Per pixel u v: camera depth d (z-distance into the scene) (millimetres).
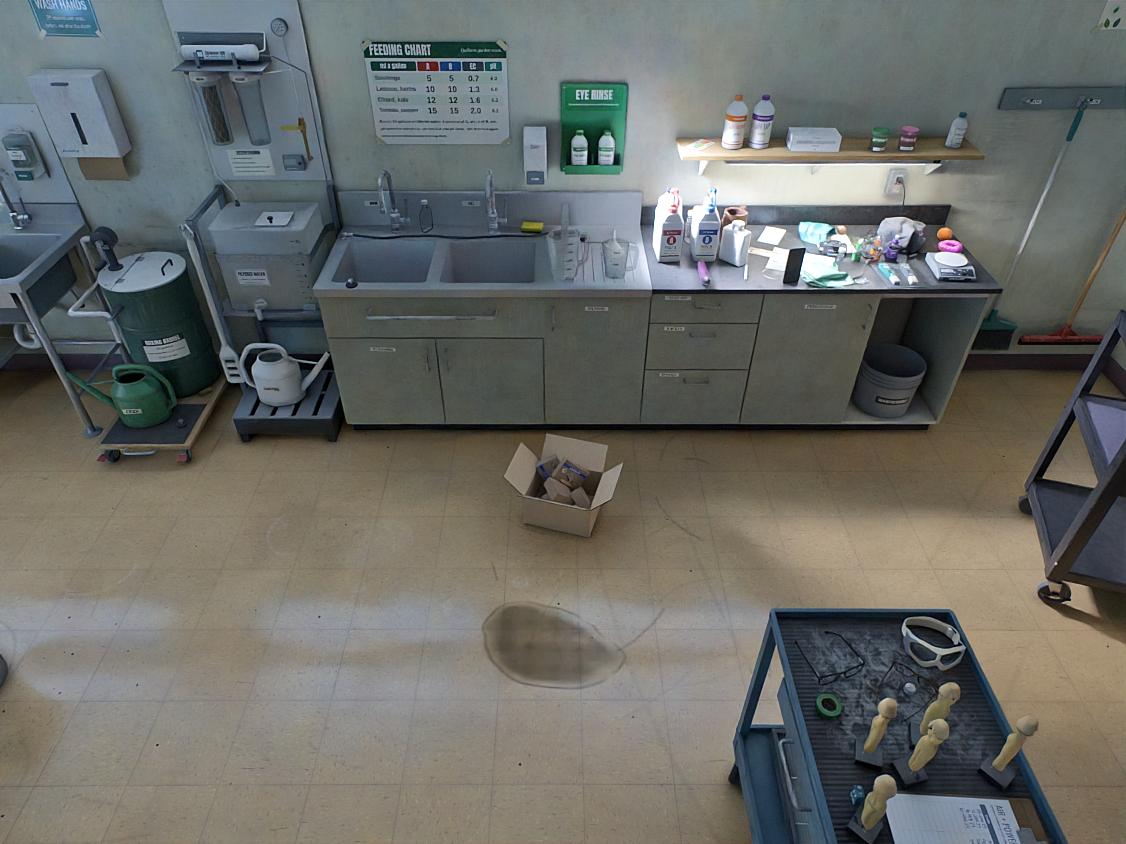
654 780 2553
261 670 2874
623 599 3127
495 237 3690
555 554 3313
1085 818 2465
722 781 2551
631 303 3377
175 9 3194
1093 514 2789
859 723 1846
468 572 3236
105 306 4035
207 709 2752
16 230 3754
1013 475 3702
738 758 2462
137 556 3305
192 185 3698
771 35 3275
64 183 3689
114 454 3741
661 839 2410
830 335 3485
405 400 3725
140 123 3512
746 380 3648
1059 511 3250
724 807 2486
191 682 2836
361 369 3606
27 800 2507
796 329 3464
